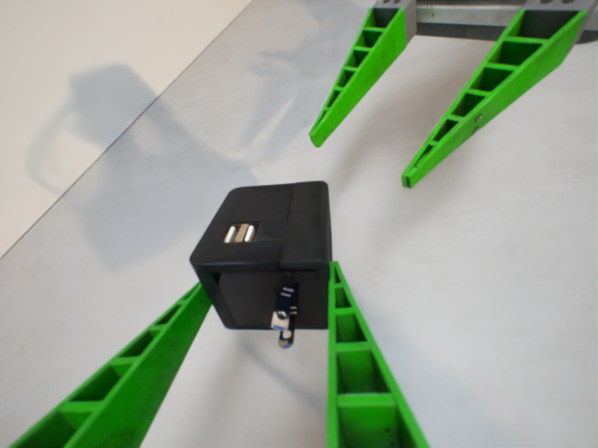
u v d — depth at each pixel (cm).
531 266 20.8
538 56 10.8
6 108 38.6
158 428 22.2
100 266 34.6
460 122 11.4
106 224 39.0
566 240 21.1
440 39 39.8
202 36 63.1
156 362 8.7
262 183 34.3
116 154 49.3
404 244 24.6
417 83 36.0
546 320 18.8
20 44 38.3
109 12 46.4
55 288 34.8
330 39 49.4
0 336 33.0
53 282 35.5
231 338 24.6
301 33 54.2
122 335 28.1
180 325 10.1
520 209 23.3
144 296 30.0
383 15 16.4
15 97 39.1
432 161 12.0
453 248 23.2
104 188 44.3
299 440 19.1
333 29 51.2
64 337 30.1
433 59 37.7
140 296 30.1
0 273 40.0
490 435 16.6
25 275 38.0
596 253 20.0
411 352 20.0
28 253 40.6
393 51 16.5
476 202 24.8
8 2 36.4
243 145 39.7
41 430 6.7
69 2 41.7
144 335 9.4
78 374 27.1
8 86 38.3
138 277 31.7
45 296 34.6
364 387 7.4
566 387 16.8
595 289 18.9
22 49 38.6
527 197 23.7
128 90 52.1
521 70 10.9
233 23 68.5
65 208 44.4
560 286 19.6
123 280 32.2
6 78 37.9
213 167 38.9
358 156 32.0
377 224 26.5
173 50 57.9
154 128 50.5
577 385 16.7
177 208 36.4
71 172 47.3
